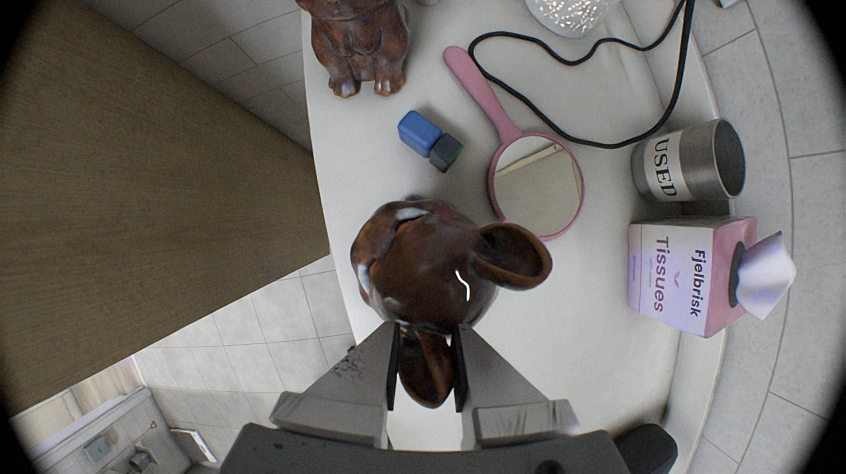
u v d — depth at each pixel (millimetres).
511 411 57
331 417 53
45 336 87
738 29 124
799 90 93
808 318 108
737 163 155
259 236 518
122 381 1073
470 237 104
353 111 245
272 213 598
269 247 555
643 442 246
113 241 171
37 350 79
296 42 350
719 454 182
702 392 226
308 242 809
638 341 280
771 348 143
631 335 278
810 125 93
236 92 426
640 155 242
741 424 162
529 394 64
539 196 248
